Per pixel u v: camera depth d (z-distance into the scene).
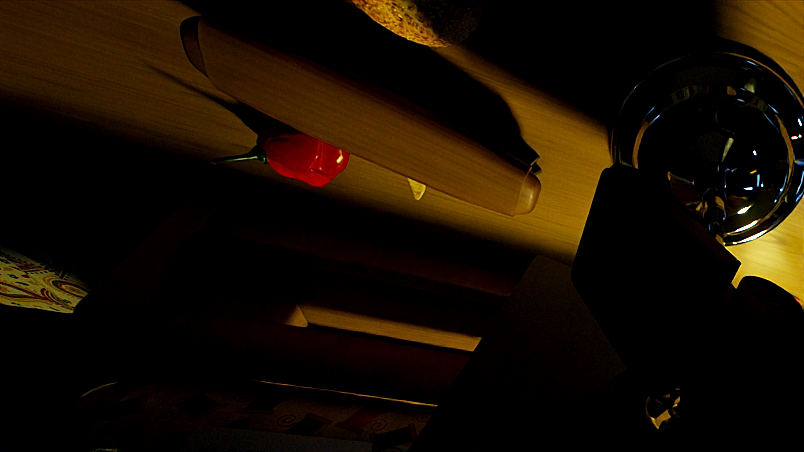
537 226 0.318
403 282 0.316
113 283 0.238
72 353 0.380
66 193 0.273
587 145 0.272
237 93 0.204
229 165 0.271
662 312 0.066
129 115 0.245
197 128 0.253
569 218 0.314
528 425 0.127
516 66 0.235
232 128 0.254
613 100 0.251
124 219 0.297
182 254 0.261
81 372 0.374
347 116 0.213
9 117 0.243
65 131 0.250
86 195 0.282
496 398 0.129
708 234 0.067
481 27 0.221
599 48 0.230
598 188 0.080
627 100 0.245
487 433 0.117
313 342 0.273
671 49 0.232
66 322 0.394
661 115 0.242
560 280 0.221
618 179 0.075
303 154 0.246
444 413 0.115
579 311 0.203
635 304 0.072
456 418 0.116
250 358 0.258
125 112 0.244
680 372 0.067
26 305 0.317
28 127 0.248
